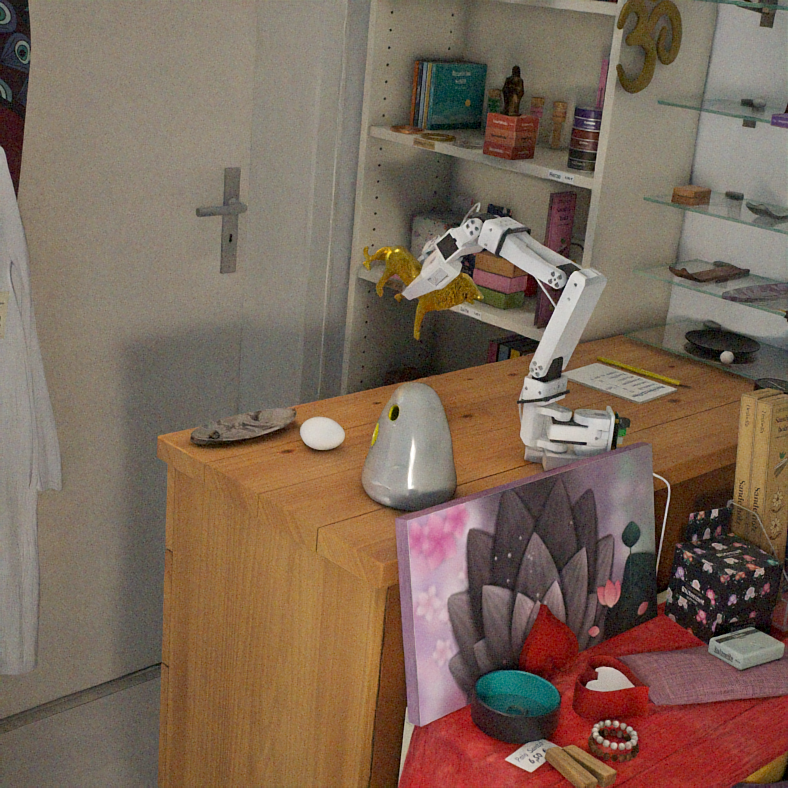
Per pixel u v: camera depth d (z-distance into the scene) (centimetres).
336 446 161.4
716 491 181.4
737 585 157.5
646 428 180.3
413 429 145.4
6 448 222.9
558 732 138.7
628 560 159.5
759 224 219.8
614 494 156.5
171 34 260.3
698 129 225.5
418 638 135.5
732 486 184.1
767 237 219.1
